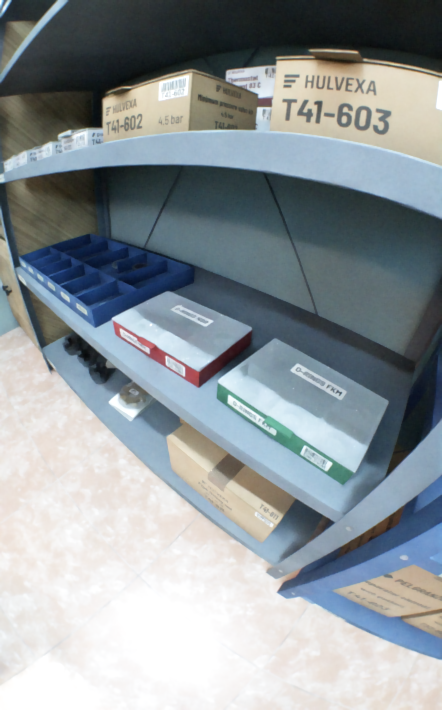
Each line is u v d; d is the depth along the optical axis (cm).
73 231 94.1
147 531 66.7
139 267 75.7
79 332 54.8
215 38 32.7
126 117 23.3
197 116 20.2
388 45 22.6
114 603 49.6
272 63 38.2
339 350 54.0
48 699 22.7
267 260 67.2
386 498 22.7
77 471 77.5
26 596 44.3
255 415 37.0
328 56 10.6
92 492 73.1
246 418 38.8
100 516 67.8
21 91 43.4
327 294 61.6
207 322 50.2
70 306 57.9
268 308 64.5
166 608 50.9
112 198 92.3
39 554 54.8
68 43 25.7
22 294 83.1
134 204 86.6
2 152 55.7
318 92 13.0
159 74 52.8
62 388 103.7
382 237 47.3
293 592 47.5
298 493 32.0
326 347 54.4
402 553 20.4
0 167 56.5
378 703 26.6
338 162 13.1
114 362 48.7
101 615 46.3
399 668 34.1
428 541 17.6
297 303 68.0
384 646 40.6
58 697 24.3
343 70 11.1
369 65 9.9
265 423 36.3
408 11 11.4
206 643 44.6
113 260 80.5
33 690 23.2
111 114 24.2
